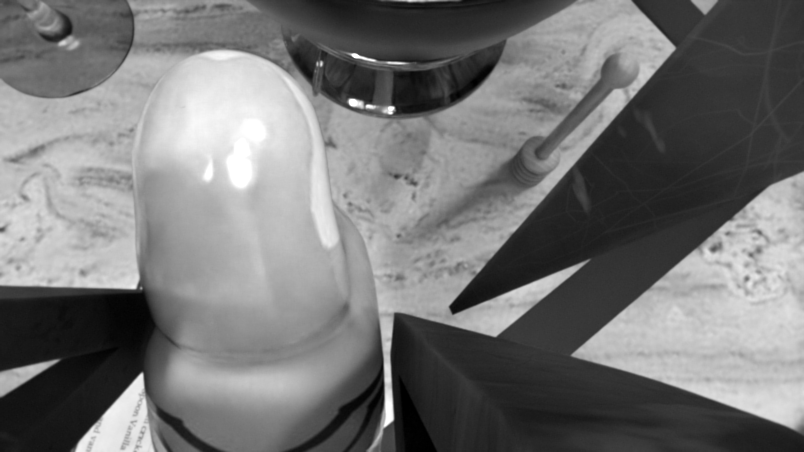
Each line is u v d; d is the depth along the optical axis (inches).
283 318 2.57
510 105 10.95
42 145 10.25
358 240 3.95
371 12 5.21
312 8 5.37
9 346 2.50
